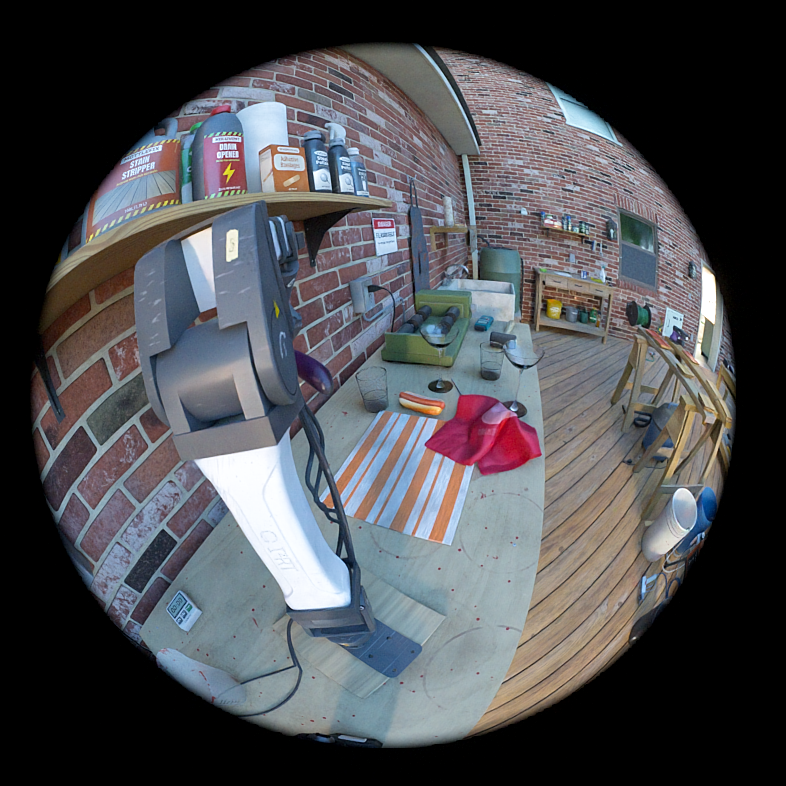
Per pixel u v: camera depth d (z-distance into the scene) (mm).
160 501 369
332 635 216
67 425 172
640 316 2347
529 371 808
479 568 347
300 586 179
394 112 900
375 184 937
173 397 119
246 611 295
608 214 2042
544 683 381
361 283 893
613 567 772
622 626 419
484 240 3116
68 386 175
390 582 351
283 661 223
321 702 160
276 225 245
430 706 150
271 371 126
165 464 388
